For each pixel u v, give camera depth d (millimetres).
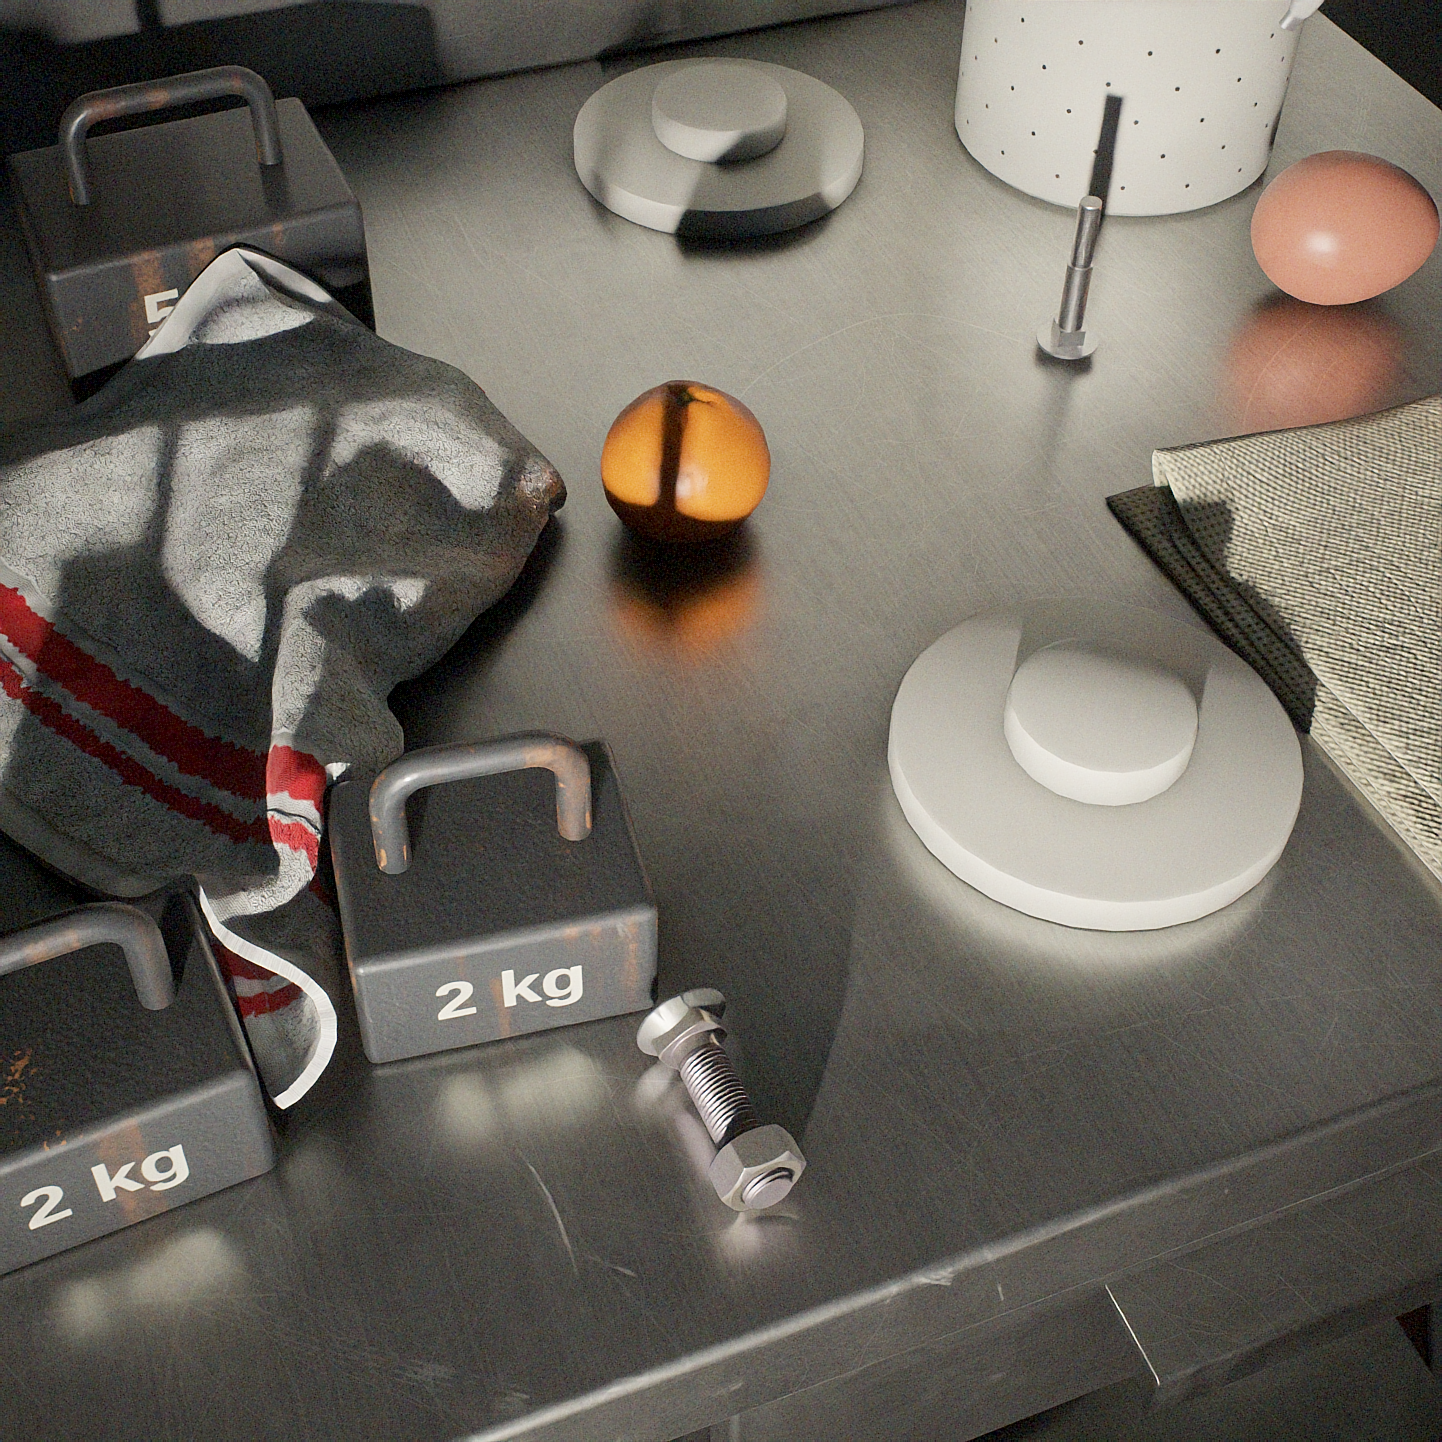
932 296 807
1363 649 658
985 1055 552
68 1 827
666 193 832
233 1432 475
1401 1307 631
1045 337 780
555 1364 488
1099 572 692
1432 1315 1381
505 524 675
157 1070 491
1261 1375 1148
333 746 567
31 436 719
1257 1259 623
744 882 594
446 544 668
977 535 705
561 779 528
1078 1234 522
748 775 624
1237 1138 535
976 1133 535
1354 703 640
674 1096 542
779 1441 604
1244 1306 612
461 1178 523
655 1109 539
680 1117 537
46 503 680
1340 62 947
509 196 854
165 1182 504
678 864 598
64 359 737
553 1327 494
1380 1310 625
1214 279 819
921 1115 539
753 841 605
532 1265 506
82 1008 504
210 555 646
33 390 755
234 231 723
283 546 642
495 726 637
